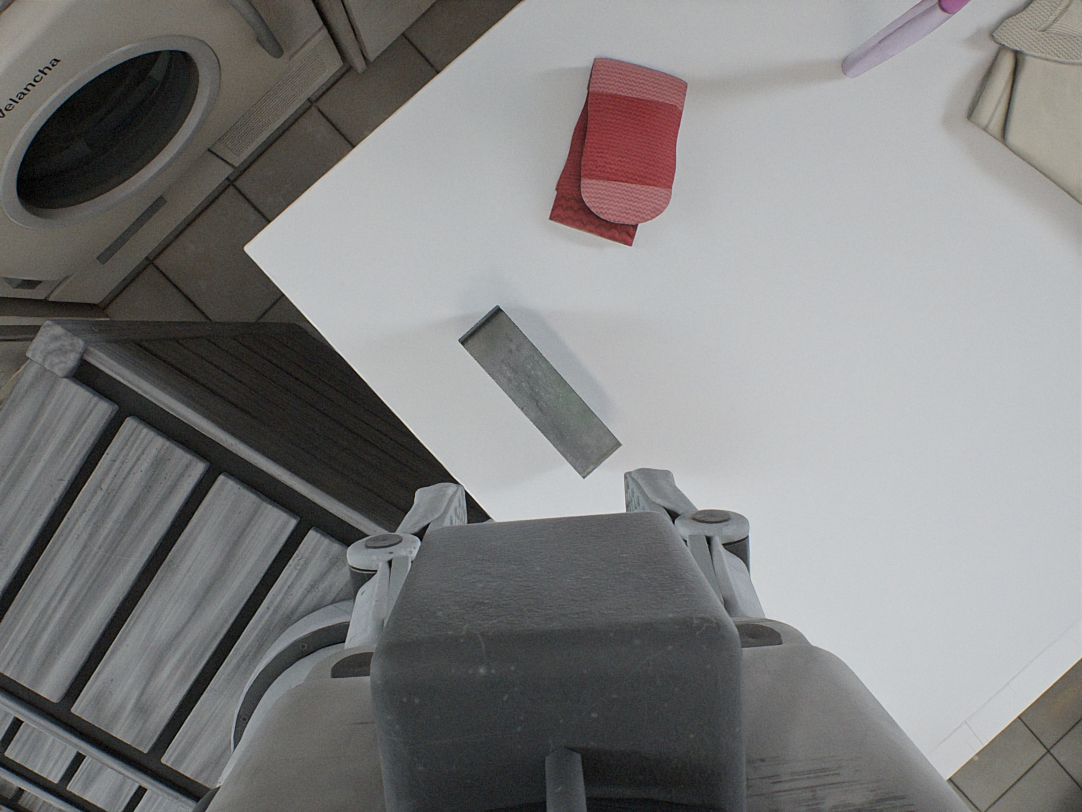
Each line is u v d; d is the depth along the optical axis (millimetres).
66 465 488
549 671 60
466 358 483
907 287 506
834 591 526
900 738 78
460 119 466
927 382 515
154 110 950
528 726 60
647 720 60
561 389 440
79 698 506
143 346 561
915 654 538
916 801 67
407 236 471
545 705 60
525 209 476
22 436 483
